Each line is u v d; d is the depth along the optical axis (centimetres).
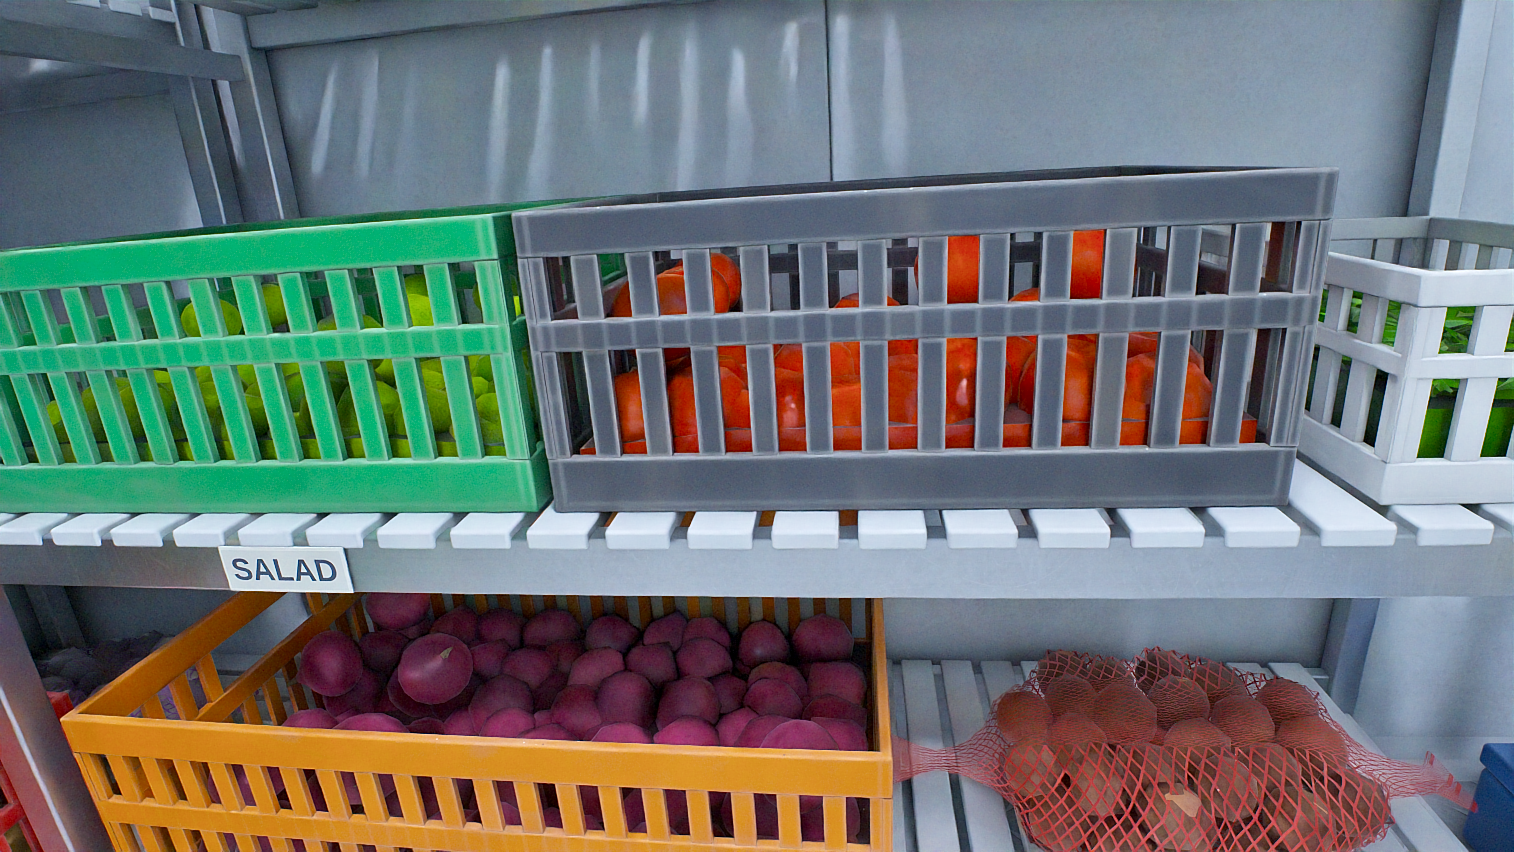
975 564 41.1
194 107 79.2
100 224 89.7
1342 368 45.3
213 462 47.7
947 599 91.6
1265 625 87.8
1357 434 41.7
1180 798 58.2
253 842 57.0
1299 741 63.7
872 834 49.3
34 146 87.6
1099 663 75.6
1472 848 78.7
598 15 76.1
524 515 46.1
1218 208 36.2
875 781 47.8
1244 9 69.2
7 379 52.3
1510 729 88.2
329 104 82.0
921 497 42.6
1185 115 72.5
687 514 87.3
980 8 71.9
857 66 74.7
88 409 50.6
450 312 42.6
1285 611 87.0
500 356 43.1
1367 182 72.3
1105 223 37.0
